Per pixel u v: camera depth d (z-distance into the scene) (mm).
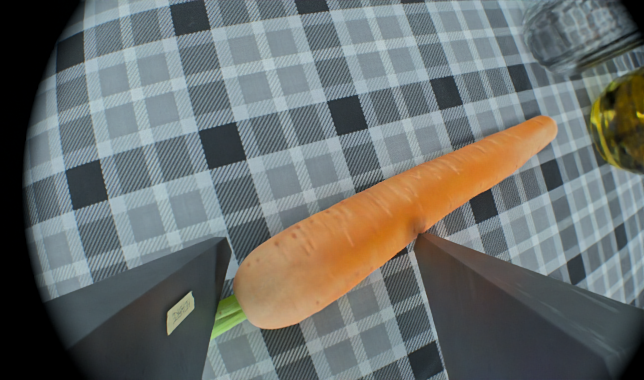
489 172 139
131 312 54
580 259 185
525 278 69
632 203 210
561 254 180
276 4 145
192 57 132
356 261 108
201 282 90
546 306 54
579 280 183
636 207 211
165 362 65
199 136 129
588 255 188
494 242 166
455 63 171
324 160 144
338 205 120
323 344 135
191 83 130
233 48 137
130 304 53
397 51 161
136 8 126
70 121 114
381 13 161
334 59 151
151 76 126
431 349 149
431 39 169
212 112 132
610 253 195
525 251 172
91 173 115
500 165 141
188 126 128
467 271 80
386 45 160
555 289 61
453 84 169
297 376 130
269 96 140
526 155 151
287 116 141
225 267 114
